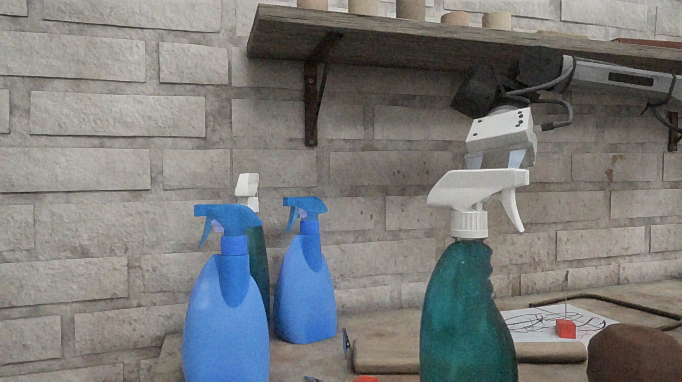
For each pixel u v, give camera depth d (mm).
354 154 850
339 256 848
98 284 724
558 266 1014
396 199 881
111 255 731
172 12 743
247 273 555
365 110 856
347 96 843
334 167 839
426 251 905
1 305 684
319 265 741
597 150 1035
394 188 882
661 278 1111
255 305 552
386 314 851
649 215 1090
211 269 553
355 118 848
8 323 687
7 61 675
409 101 884
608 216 1054
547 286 1002
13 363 695
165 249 756
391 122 870
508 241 966
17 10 676
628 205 1068
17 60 679
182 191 761
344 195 850
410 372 591
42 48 688
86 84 711
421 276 907
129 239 737
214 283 550
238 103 781
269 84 796
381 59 798
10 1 673
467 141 577
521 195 971
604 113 1037
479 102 648
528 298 953
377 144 866
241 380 529
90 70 709
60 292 708
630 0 1048
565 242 1011
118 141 729
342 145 845
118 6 717
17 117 685
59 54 695
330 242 843
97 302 728
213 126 772
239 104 782
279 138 807
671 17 1086
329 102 833
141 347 749
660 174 1100
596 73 627
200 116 761
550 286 1005
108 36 719
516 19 955
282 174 809
